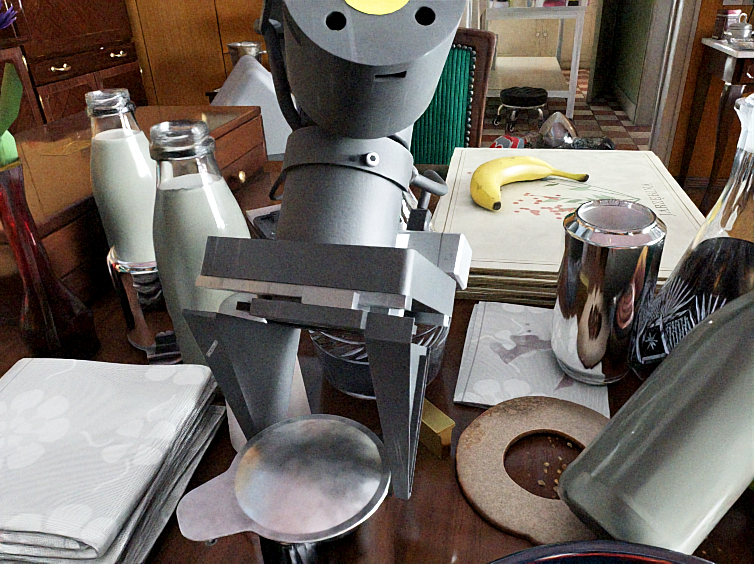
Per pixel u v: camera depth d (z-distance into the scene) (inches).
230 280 9.55
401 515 12.93
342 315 8.43
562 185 27.65
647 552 9.32
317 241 9.24
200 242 14.27
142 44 125.11
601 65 195.80
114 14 116.56
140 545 11.74
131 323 18.34
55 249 19.86
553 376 16.70
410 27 6.88
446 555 11.98
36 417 13.38
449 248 11.84
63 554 10.51
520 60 217.09
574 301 15.06
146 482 11.68
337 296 8.52
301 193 9.53
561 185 27.65
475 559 11.87
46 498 10.99
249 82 56.06
